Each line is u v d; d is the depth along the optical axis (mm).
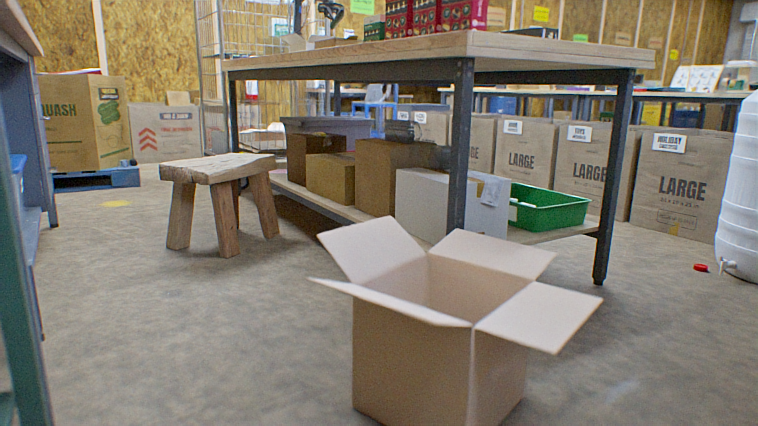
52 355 1376
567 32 8980
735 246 2036
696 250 2428
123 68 5333
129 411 1149
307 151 2488
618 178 1855
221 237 2162
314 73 2125
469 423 983
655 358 1428
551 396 1239
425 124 4422
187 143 4847
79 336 1482
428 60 1463
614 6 9532
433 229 1640
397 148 1848
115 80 3564
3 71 1965
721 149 2434
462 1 1337
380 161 1904
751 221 1968
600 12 9350
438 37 1367
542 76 2073
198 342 1462
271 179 2745
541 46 1424
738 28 11909
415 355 1024
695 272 2127
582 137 3080
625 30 9880
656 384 1300
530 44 1398
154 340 1468
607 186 1869
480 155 3869
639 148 2851
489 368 1017
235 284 1894
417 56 1457
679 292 1908
